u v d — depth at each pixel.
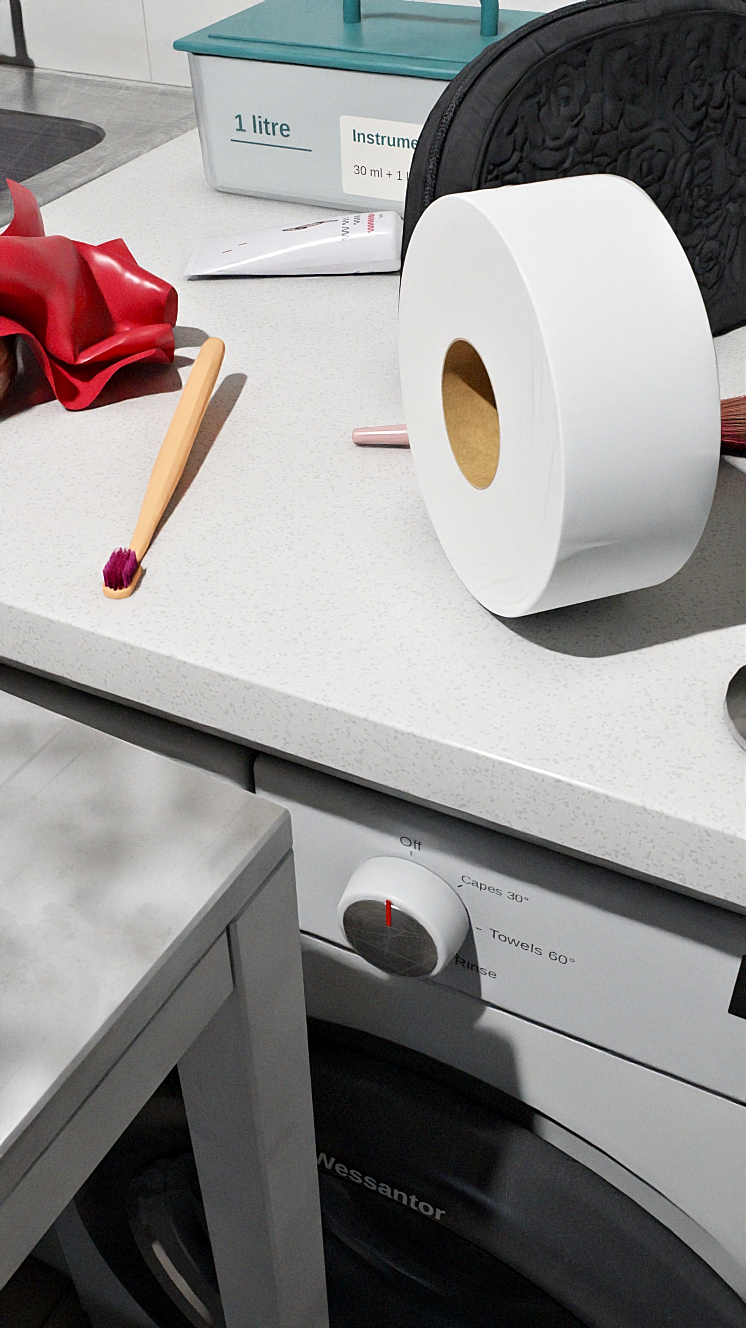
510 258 0.373
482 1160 0.555
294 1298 0.509
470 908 0.498
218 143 0.791
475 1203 0.552
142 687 0.463
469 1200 0.552
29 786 0.370
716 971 0.456
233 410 0.586
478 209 0.387
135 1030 0.319
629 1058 0.516
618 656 0.442
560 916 0.476
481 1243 0.560
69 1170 0.314
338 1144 0.574
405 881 0.489
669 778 0.394
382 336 0.646
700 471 0.387
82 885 0.340
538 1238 0.547
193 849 0.350
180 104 0.964
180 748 0.523
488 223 0.383
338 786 0.496
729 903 0.436
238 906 0.351
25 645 0.481
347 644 0.449
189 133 0.915
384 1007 0.573
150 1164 0.705
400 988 0.559
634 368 0.370
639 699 0.424
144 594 0.473
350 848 0.510
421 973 0.502
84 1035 0.304
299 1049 0.428
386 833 0.494
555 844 0.458
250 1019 0.382
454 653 0.444
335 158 0.764
